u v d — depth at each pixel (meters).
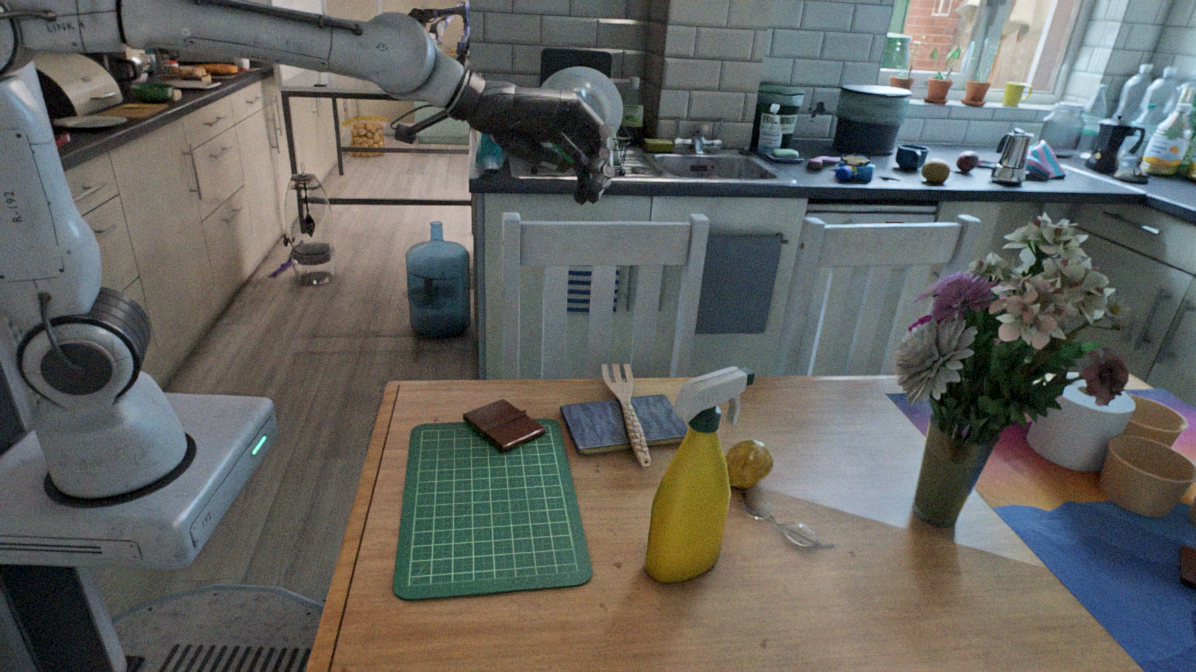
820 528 0.951
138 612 1.334
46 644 1.006
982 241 2.254
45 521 0.807
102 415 0.814
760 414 1.204
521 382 1.261
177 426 0.908
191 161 2.769
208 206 2.938
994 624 0.817
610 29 2.452
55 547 0.816
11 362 0.920
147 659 1.245
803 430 1.167
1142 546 0.952
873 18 2.568
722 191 2.024
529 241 1.349
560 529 0.917
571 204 1.995
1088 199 2.219
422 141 6.464
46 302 0.741
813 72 2.625
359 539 0.887
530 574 0.844
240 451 0.963
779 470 1.064
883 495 1.023
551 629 0.777
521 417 1.130
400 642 0.750
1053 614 0.836
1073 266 0.761
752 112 2.401
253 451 1.000
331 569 1.798
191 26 0.702
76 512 0.817
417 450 1.053
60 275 0.741
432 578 0.829
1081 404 1.068
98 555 0.822
